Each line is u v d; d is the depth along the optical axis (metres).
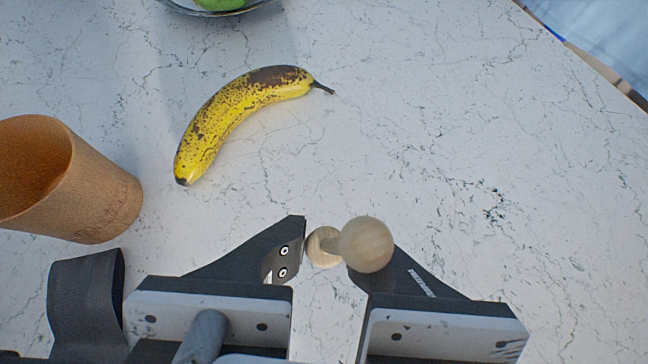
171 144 0.293
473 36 0.363
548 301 0.241
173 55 0.340
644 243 0.262
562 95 0.329
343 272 0.247
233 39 0.353
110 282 0.221
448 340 0.077
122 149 0.289
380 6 0.382
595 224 0.269
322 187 0.278
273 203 0.270
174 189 0.274
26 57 0.335
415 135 0.303
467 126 0.309
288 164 0.287
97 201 0.215
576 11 0.340
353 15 0.374
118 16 0.364
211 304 0.074
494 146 0.300
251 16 0.369
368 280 0.127
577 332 0.232
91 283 0.220
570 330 0.233
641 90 0.330
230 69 0.334
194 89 0.321
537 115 0.317
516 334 0.076
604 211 0.274
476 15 0.379
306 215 0.266
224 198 0.271
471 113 0.316
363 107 0.316
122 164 0.283
